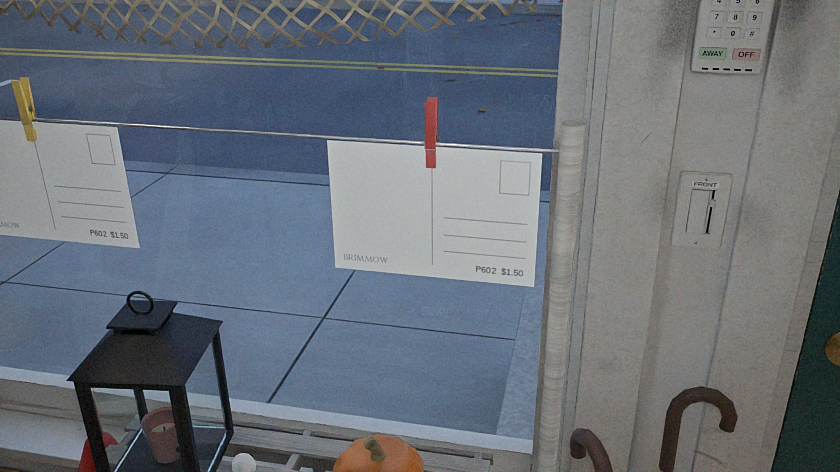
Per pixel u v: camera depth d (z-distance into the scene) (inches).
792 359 44.24
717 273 43.06
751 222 40.65
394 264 22.26
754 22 36.16
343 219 22.00
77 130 22.75
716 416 46.23
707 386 45.83
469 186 20.69
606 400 47.50
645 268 43.14
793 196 39.58
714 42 37.04
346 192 21.61
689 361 45.84
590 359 46.50
